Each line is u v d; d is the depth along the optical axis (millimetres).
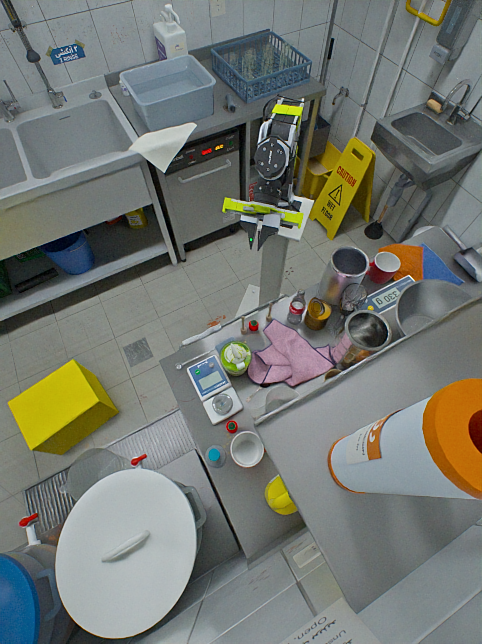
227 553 1036
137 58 1709
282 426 411
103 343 2024
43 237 1599
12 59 1482
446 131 1609
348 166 2052
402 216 2211
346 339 874
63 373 1637
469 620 235
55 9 1422
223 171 1871
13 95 1548
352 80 2092
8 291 1931
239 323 1108
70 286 1985
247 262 2298
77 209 1568
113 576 724
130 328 2067
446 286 939
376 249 2334
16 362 1971
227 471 894
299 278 2226
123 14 1544
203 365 997
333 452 377
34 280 1950
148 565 732
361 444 279
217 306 2133
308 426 411
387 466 233
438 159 1497
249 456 904
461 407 175
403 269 1179
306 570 523
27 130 1643
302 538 727
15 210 1429
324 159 2536
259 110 1621
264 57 1845
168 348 1999
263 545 814
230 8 1732
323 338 1077
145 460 1463
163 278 2245
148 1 1550
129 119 1603
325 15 1999
